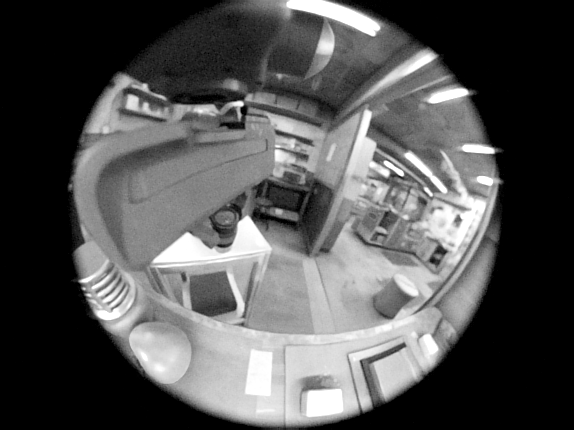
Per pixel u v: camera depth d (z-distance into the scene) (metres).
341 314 0.884
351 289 1.205
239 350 0.112
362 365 0.096
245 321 0.603
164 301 0.126
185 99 0.056
